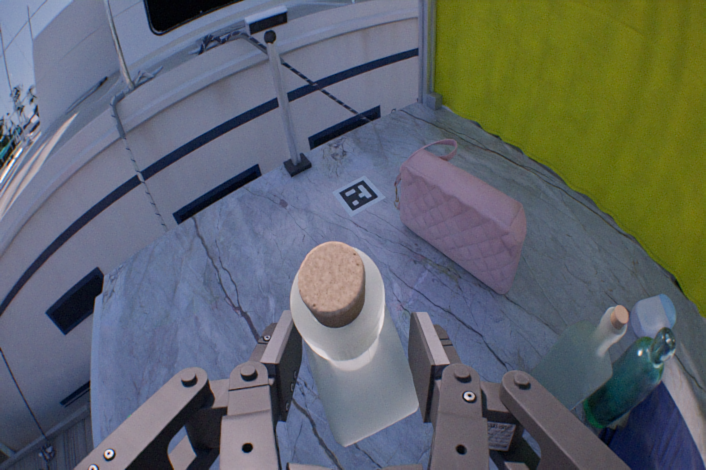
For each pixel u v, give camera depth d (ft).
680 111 0.868
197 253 1.838
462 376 0.247
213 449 0.232
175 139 3.499
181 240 1.945
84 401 4.058
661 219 1.227
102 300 1.629
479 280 1.485
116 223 3.402
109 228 3.350
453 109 2.728
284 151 4.716
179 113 3.369
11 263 2.097
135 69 4.922
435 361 0.284
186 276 1.712
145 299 1.613
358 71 4.756
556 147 1.926
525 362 1.163
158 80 2.963
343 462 1.008
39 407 3.129
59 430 2.731
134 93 2.824
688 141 0.877
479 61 2.233
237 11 5.818
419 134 2.499
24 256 2.315
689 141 0.869
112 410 1.113
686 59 0.676
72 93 7.040
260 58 3.638
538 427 0.186
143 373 1.275
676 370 0.852
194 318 1.500
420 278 1.541
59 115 6.926
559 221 1.680
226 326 1.456
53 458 2.340
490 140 2.358
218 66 3.381
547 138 1.951
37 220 2.384
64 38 5.709
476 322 1.334
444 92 2.773
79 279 3.252
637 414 0.830
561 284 1.386
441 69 2.654
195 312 1.527
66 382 3.577
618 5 0.993
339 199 2.027
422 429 1.060
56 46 5.552
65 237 2.839
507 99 2.151
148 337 1.426
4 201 2.814
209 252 1.832
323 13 3.857
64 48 5.913
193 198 4.091
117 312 1.554
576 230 1.612
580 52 1.421
